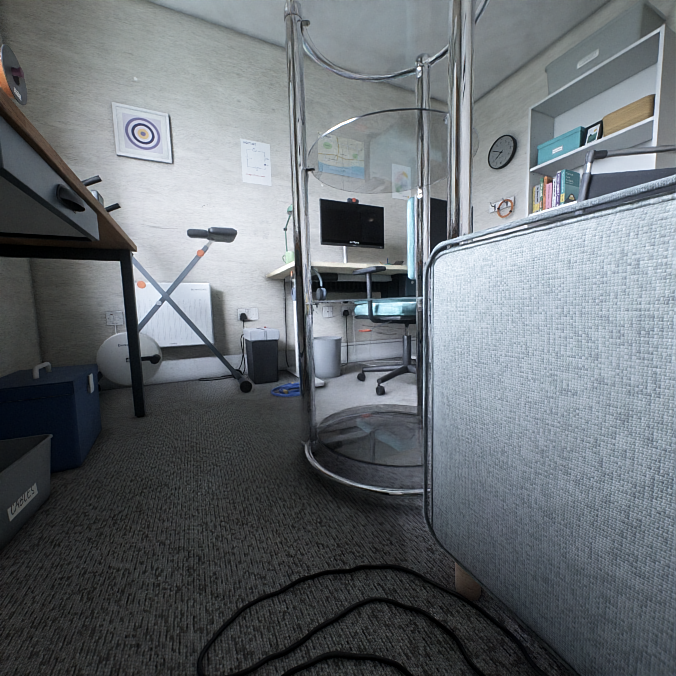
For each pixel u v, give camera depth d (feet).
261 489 2.660
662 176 3.479
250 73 7.134
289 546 2.009
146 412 4.829
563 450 1.057
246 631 1.483
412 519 2.232
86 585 1.760
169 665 1.348
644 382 0.856
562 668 1.298
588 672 1.031
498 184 9.062
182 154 6.682
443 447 1.580
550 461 1.094
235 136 7.103
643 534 0.879
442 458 1.593
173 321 6.575
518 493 1.196
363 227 7.643
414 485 2.657
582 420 1.005
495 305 1.252
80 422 3.208
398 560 1.874
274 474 2.897
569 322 1.013
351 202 7.469
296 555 1.934
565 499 1.051
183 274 5.799
